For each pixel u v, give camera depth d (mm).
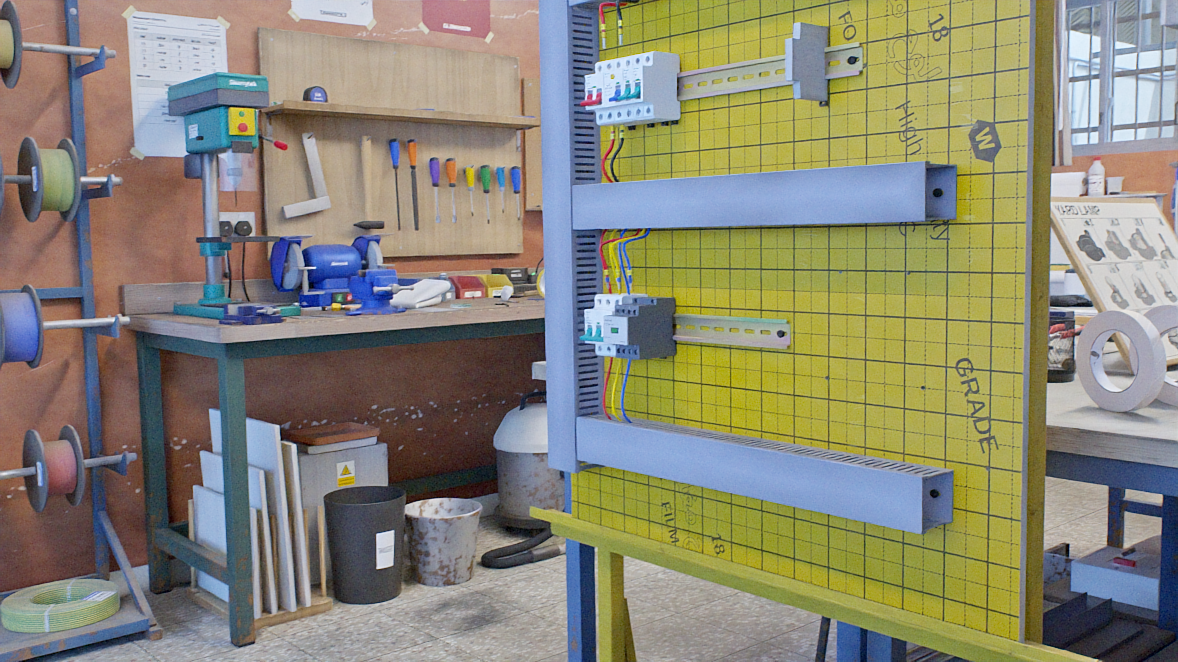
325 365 3697
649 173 1475
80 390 3186
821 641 2501
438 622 3024
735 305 1378
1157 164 5149
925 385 1183
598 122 1467
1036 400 1139
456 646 2844
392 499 3347
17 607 2860
